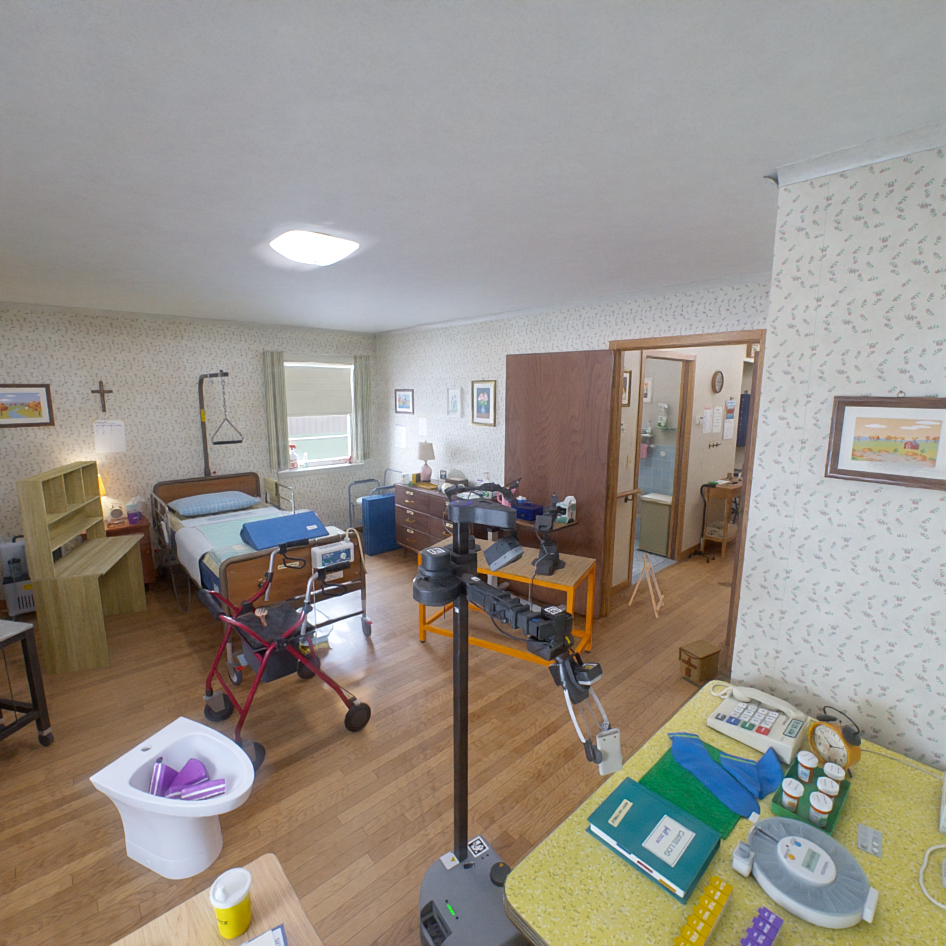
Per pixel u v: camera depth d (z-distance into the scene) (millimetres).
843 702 1438
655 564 4845
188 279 2859
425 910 1466
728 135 1218
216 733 1859
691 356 4543
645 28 855
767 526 1549
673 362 5082
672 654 3180
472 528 4055
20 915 1527
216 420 4637
